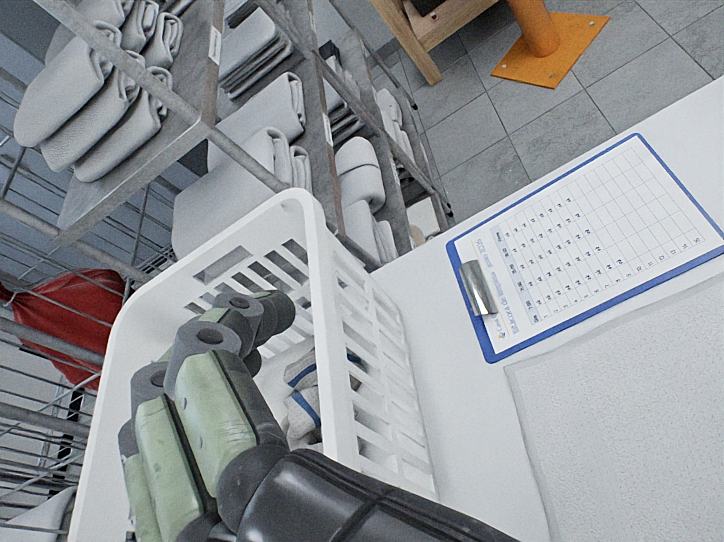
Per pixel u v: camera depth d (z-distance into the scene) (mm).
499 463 641
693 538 499
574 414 613
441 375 746
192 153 2988
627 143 740
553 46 2220
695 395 552
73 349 1039
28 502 2672
